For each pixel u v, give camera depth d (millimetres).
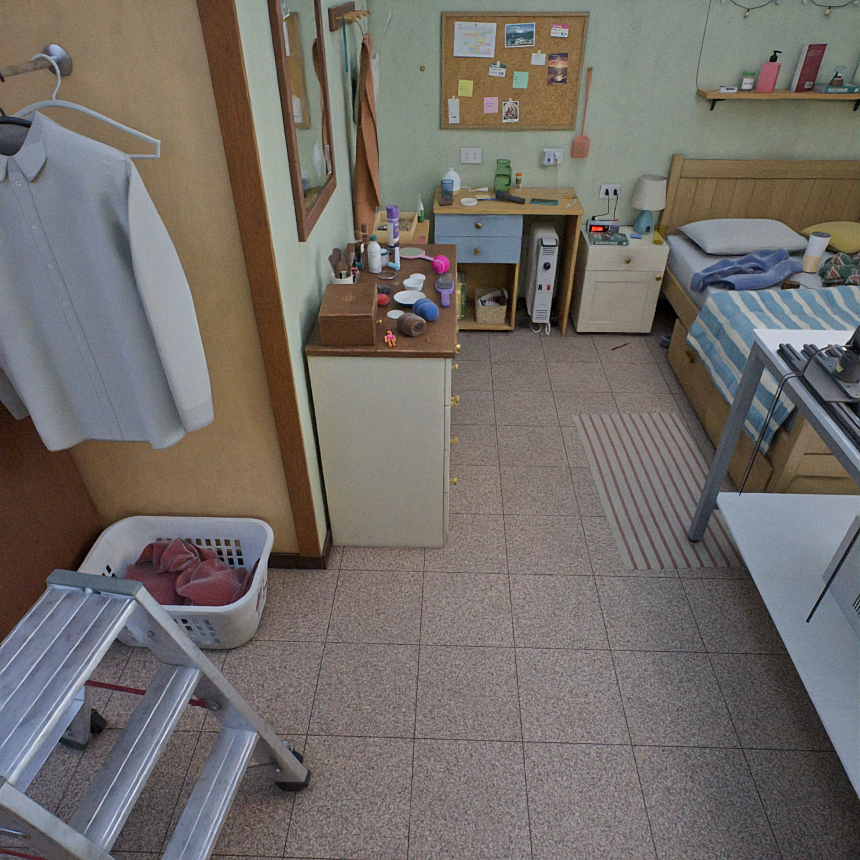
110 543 2099
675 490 2648
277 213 1623
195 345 1490
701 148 3488
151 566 2120
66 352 1488
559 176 3601
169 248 1366
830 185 3542
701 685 1931
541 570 2302
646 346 3671
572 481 2703
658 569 2305
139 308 1389
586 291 3598
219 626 1925
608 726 1827
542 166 3572
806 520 2181
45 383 1504
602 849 1572
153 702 1324
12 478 1743
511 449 2884
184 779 1709
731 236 3330
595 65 3267
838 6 3071
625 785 1695
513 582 2257
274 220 1597
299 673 1966
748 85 3219
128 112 1417
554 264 3519
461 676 1957
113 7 1299
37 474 1849
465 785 1695
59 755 1762
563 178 3607
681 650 2031
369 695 1906
